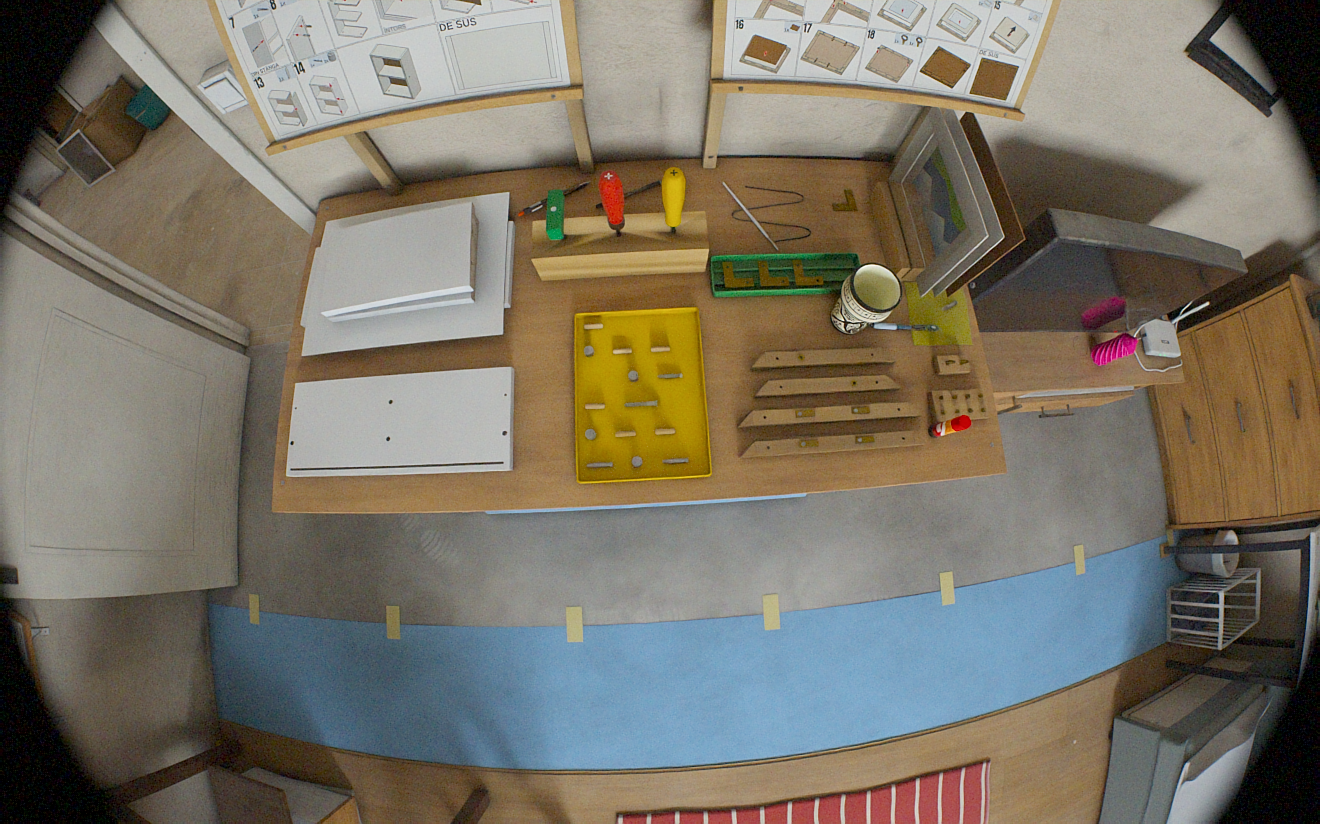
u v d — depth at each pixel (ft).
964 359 2.215
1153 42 1.361
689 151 2.569
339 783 3.828
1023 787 3.835
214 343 4.320
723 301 2.374
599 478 2.152
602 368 2.275
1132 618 4.279
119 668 2.712
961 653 4.271
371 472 2.102
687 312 2.346
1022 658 4.234
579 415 2.219
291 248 5.334
